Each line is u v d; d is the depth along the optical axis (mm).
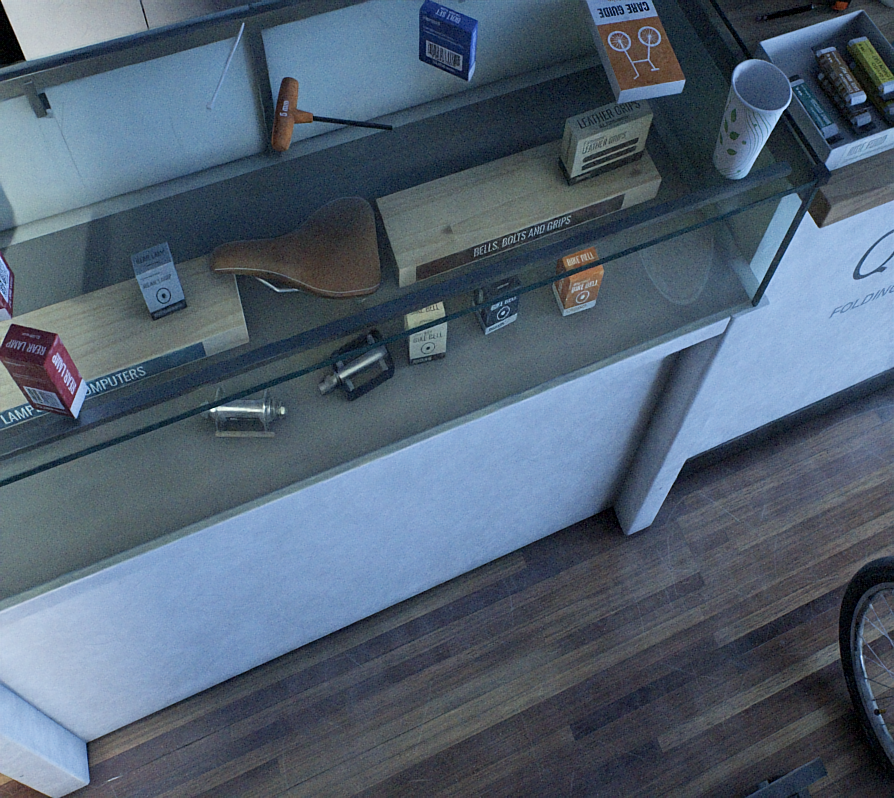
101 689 1503
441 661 1774
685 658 1798
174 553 1100
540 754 1697
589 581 1868
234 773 1657
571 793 1666
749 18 1289
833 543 1933
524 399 1198
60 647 1314
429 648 1785
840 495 1990
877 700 1774
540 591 1853
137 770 1653
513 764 1686
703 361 1391
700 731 1730
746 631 1830
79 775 1590
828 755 1719
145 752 1668
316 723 1707
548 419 1442
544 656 1788
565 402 1419
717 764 1702
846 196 1128
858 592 1645
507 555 1888
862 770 1709
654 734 1724
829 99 1207
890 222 1426
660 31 1159
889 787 1696
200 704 1714
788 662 1803
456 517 1599
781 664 1801
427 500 1483
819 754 1719
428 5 1086
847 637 1717
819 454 2038
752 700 1763
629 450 1720
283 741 1688
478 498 1574
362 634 1793
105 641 1365
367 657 1771
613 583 1868
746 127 993
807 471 2016
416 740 1700
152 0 2435
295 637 1718
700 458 1936
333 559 1503
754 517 1955
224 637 1561
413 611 1820
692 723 1737
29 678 1350
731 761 1706
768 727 1740
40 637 1263
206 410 891
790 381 1818
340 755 1681
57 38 2402
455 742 1701
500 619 1820
